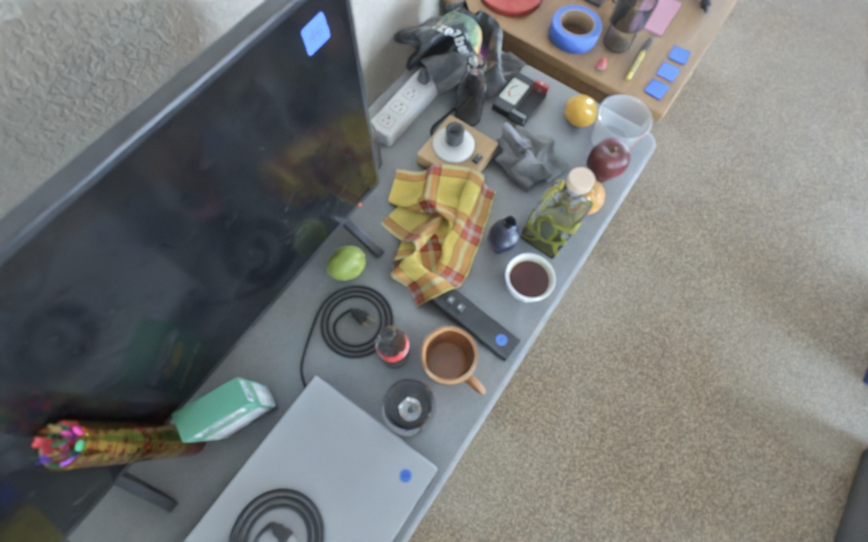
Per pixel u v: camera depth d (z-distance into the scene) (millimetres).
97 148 349
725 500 1379
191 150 410
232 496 642
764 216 1739
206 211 474
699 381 1505
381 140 913
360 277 818
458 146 871
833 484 1405
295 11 420
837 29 2111
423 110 956
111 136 353
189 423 595
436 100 967
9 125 481
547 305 811
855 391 1510
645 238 1689
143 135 361
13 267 332
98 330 441
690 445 1432
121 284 432
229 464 702
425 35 902
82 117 541
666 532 1343
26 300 356
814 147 1864
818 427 1465
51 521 558
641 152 936
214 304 590
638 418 1457
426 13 1077
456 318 776
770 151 1850
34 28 452
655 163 1810
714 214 1735
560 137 943
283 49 435
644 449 1424
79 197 344
